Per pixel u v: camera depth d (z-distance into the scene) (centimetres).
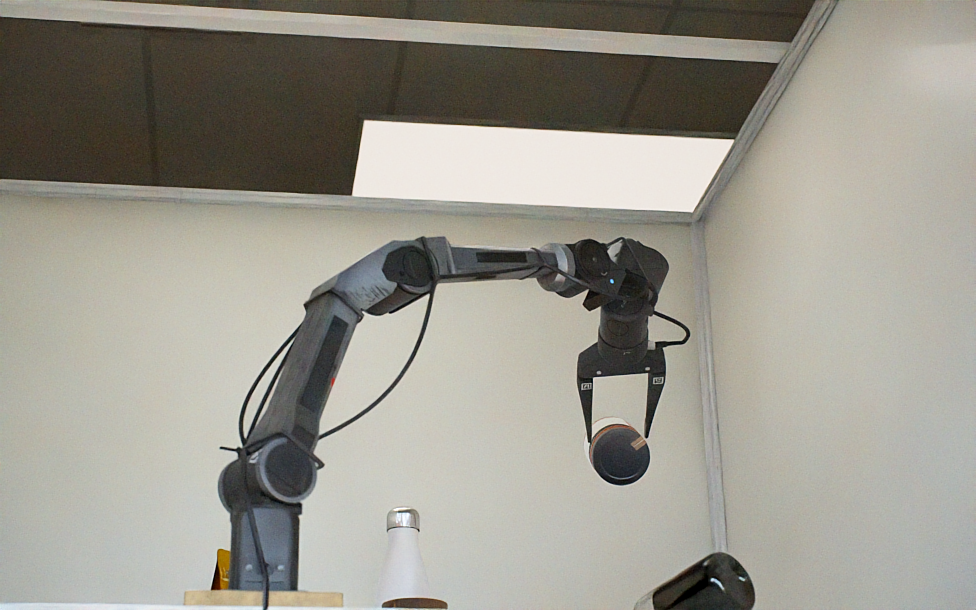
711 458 288.0
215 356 285.3
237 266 292.0
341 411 284.6
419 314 293.1
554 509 283.0
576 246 196.5
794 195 254.7
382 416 285.2
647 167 473.5
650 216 304.1
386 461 282.3
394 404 286.3
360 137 454.5
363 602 272.8
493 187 483.7
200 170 474.3
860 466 223.1
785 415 254.8
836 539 230.9
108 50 415.1
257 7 396.7
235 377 284.4
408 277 177.2
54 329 283.4
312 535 275.9
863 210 225.7
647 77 430.3
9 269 286.4
